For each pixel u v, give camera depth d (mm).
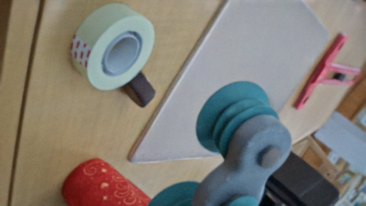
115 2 261
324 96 838
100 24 247
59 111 289
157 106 382
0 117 254
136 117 368
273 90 567
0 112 251
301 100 692
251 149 141
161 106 380
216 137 155
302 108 765
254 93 158
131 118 363
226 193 149
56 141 308
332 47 650
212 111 155
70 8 238
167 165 483
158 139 413
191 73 378
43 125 286
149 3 285
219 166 152
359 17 676
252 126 143
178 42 341
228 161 150
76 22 248
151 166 454
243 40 410
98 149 357
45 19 230
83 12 247
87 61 250
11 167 291
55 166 327
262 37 437
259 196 158
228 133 148
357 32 725
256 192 156
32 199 332
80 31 251
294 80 608
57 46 250
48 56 250
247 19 388
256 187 154
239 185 150
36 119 277
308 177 698
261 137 140
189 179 565
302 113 789
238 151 143
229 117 151
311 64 620
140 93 308
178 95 386
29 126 276
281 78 561
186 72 370
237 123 147
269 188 674
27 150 290
